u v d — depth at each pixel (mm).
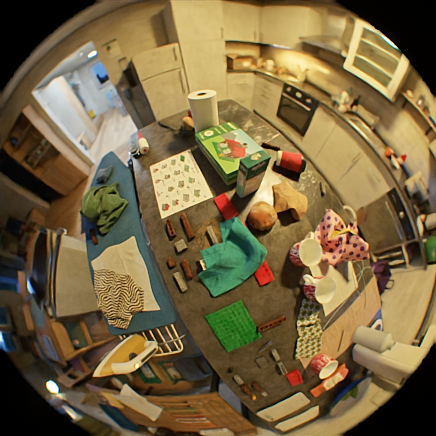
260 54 1279
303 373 246
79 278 713
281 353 304
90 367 707
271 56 1171
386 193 667
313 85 1073
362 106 657
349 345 246
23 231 1187
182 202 518
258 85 1492
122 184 608
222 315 373
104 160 708
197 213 500
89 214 423
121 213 550
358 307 308
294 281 395
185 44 711
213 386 415
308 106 1060
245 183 413
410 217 420
